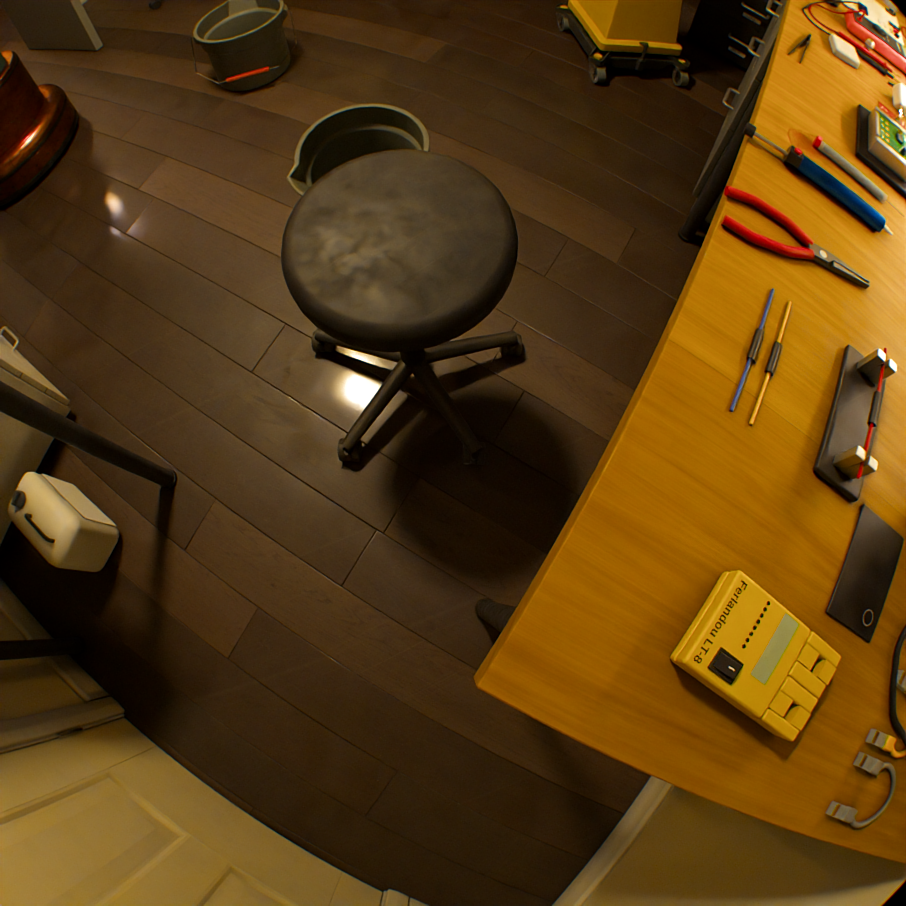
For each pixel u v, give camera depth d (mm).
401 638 1154
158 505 1222
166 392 1286
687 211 1396
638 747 314
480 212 746
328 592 1177
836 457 344
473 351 1209
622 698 323
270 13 1408
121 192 1447
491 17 1614
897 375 372
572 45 1574
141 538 1204
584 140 1454
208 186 1433
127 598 1171
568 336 1304
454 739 1101
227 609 1168
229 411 1272
